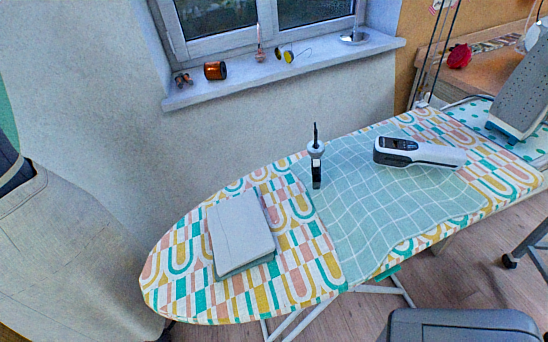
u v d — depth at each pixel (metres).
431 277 1.250
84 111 0.786
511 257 1.192
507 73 0.930
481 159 0.598
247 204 0.552
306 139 1.192
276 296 0.426
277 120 1.070
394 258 0.449
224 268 0.448
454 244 1.360
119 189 0.998
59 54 0.681
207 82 0.909
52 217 0.524
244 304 0.422
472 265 1.267
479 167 0.581
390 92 1.201
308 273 0.449
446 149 0.555
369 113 1.235
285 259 0.474
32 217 0.495
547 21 0.773
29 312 0.561
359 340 1.096
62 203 0.549
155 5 0.887
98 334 0.712
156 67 0.788
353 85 1.099
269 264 0.471
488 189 0.532
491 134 0.681
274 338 1.088
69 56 0.691
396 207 0.527
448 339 0.465
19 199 0.479
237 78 0.900
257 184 0.632
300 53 0.925
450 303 1.155
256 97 0.971
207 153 1.045
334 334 1.125
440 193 0.538
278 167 0.669
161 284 0.466
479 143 0.641
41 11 0.618
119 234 0.675
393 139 0.605
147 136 0.909
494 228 1.399
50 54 0.674
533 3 1.180
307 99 1.059
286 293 0.427
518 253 1.155
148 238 1.216
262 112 1.020
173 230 0.557
